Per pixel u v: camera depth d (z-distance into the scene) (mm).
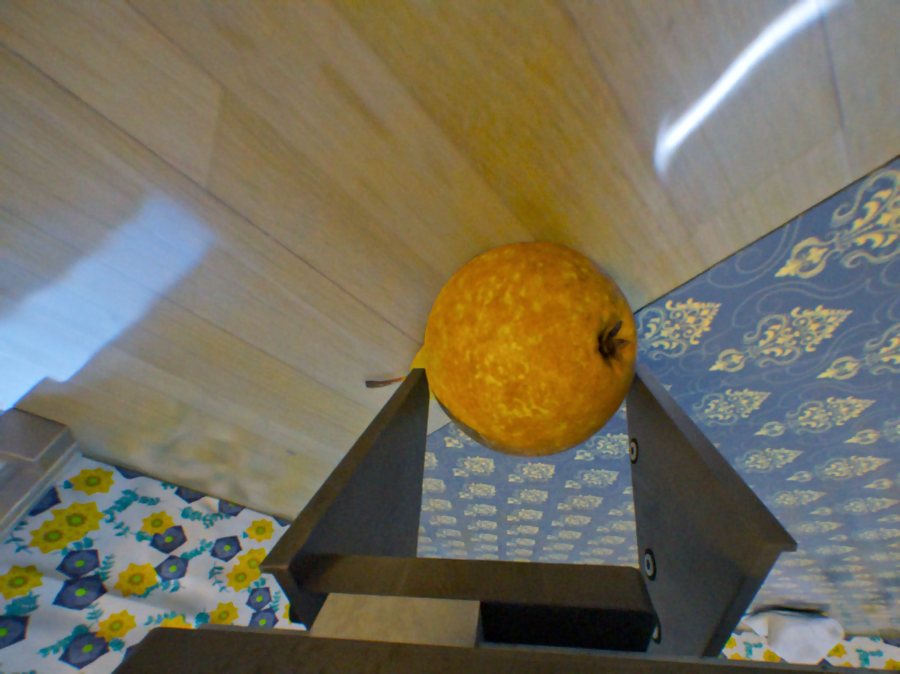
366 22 79
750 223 102
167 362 199
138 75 93
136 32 86
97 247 140
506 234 114
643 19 73
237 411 236
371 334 160
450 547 456
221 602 384
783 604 468
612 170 96
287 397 213
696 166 93
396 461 89
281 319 159
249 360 188
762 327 128
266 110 95
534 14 75
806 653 467
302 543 52
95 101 99
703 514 63
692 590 67
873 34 71
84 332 187
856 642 572
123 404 250
